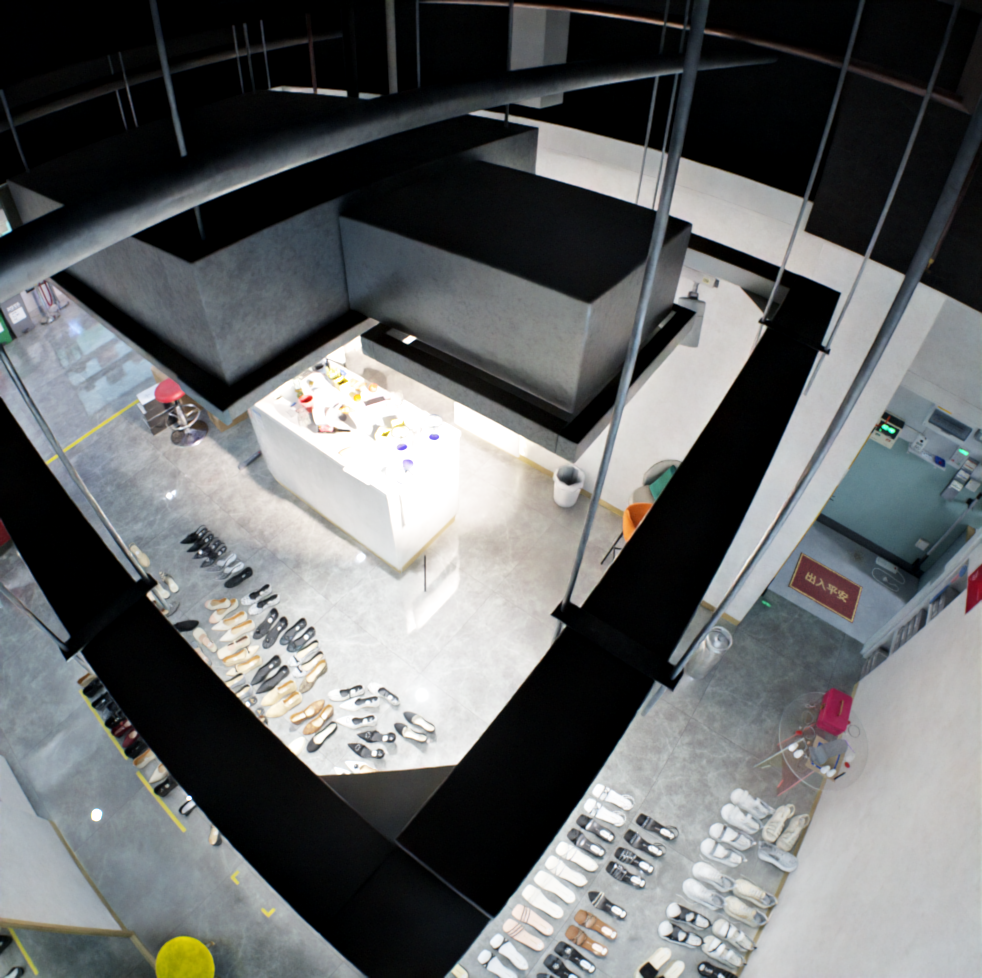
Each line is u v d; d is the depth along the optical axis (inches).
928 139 56.72
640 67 38.93
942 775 72.03
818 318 45.65
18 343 246.36
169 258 31.25
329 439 147.06
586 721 22.68
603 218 36.83
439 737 130.12
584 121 96.90
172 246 31.51
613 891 105.48
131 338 41.28
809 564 163.85
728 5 68.49
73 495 178.11
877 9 50.81
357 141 23.06
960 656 87.58
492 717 133.78
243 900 101.70
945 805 66.31
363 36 112.07
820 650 143.91
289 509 176.51
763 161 81.45
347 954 17.72
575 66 33.07
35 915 69.53
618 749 127.94
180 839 109.27
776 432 35.02
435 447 145.55
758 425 35.42
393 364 39.72
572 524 174.46
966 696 78.16
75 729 124.09
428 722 130.71
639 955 95.70
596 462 170.05
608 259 32.40
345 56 63.46
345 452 142.91
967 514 136.40
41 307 265.46
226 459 190.81
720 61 51.42
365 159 41.88
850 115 61.82
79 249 15.81
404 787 24.40
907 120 57.13
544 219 36.23
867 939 62.37
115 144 52.70
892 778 87.63
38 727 122.97
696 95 81.35
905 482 146.24
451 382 36.87
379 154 42.79
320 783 22.42
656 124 89.00
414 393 215.17
